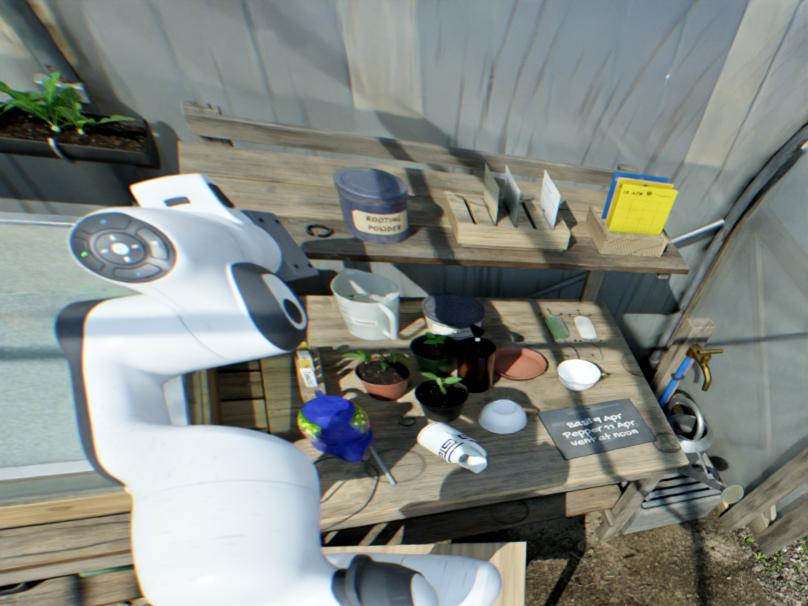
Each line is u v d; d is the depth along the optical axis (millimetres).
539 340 1405
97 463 452
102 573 1140
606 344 1483
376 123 1225
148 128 921
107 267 464
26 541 808
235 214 586
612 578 1831
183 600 394
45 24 788
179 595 391
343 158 1271
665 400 1813
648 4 885
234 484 430
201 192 569
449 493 1081
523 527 1824
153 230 467
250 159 885
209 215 559
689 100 1173
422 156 998
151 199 561
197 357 544
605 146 1274
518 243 974
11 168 976
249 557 411
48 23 787
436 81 1006
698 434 1727
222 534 408
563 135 1211
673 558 1950
